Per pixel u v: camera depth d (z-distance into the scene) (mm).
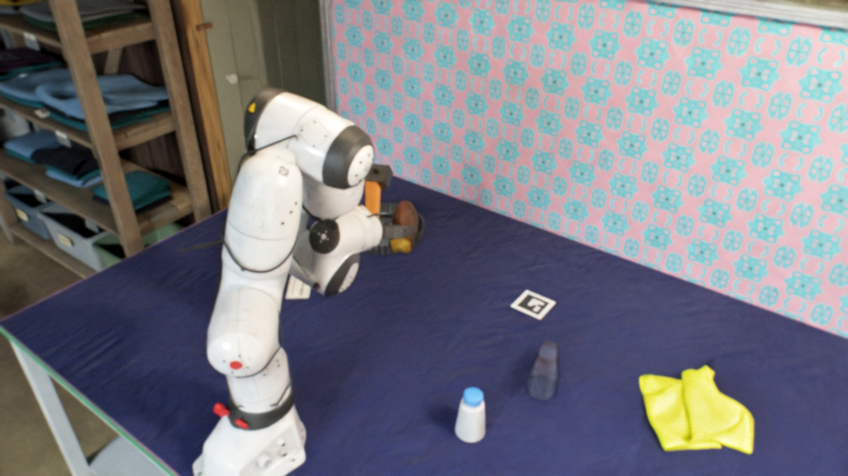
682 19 1453
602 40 1586
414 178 2197
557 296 1669
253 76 2655
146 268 1752
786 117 1413
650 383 1389
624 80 1597
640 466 1222
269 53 2685
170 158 2766
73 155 2695
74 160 2666
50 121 2392
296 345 1497
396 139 2166
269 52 2683
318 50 2922
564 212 1883
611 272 1764
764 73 1401
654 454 1246
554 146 1804
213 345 972
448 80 1925
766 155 1474
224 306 1019
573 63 1659
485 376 1419
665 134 1595
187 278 1715
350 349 1487
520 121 1835
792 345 1520
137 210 2564
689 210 1646
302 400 1352
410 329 1550
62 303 1618
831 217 1449
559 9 1617
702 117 1522
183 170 2747
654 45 1515
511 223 1980
